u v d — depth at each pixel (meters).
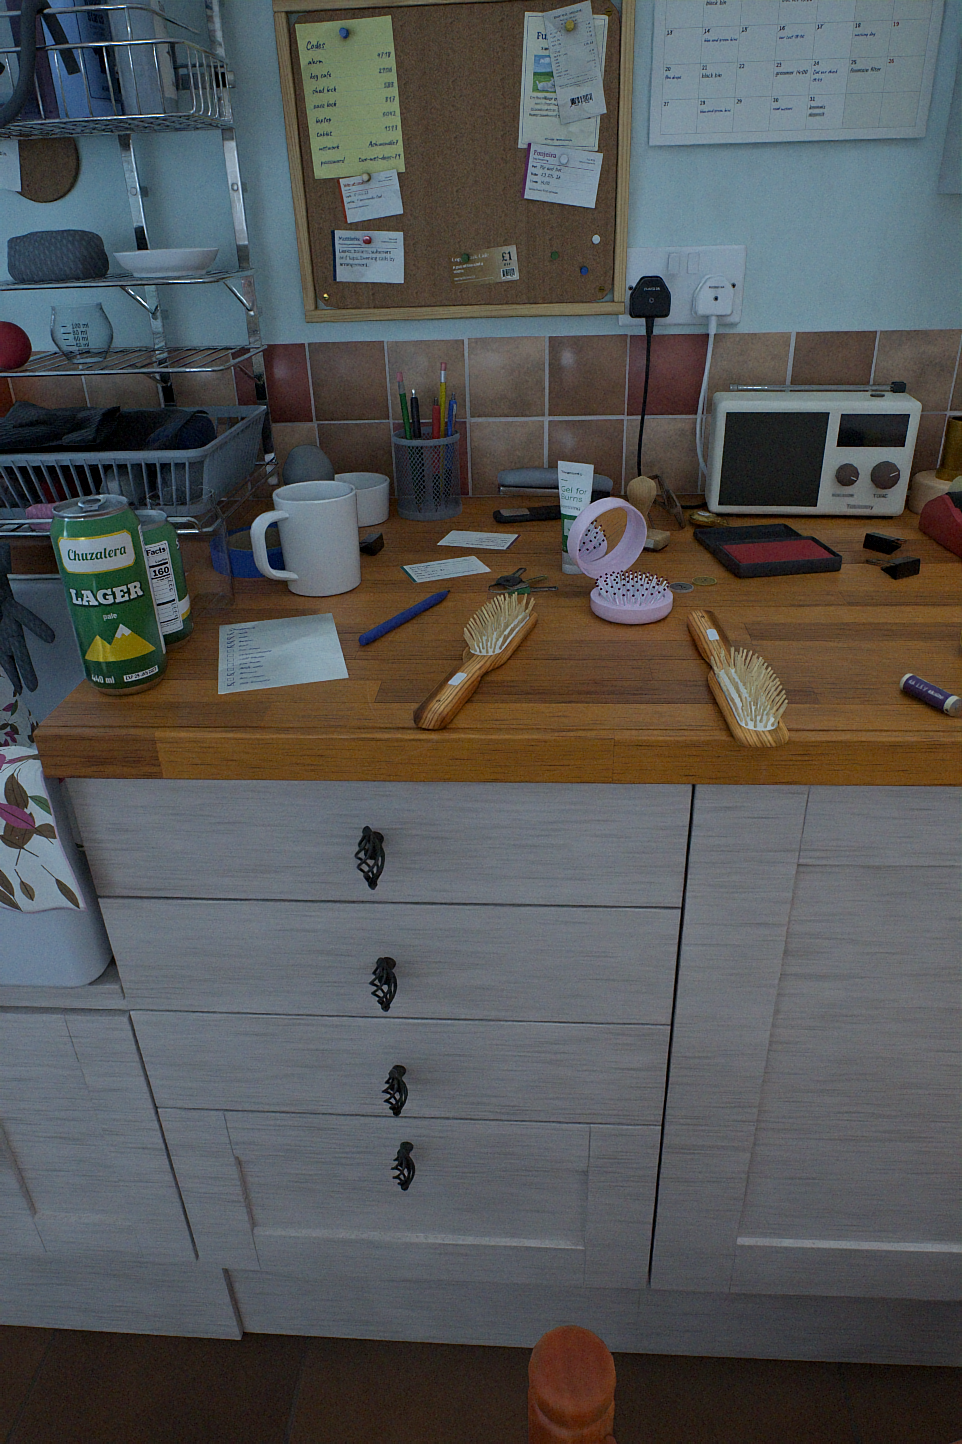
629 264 1.117
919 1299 1.097
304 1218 1.027
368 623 0.887
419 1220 1.015
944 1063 0.858
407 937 0.818
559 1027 0.856
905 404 1.058
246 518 1.208
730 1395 1.140
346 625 0.885
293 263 1.148
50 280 1.027
